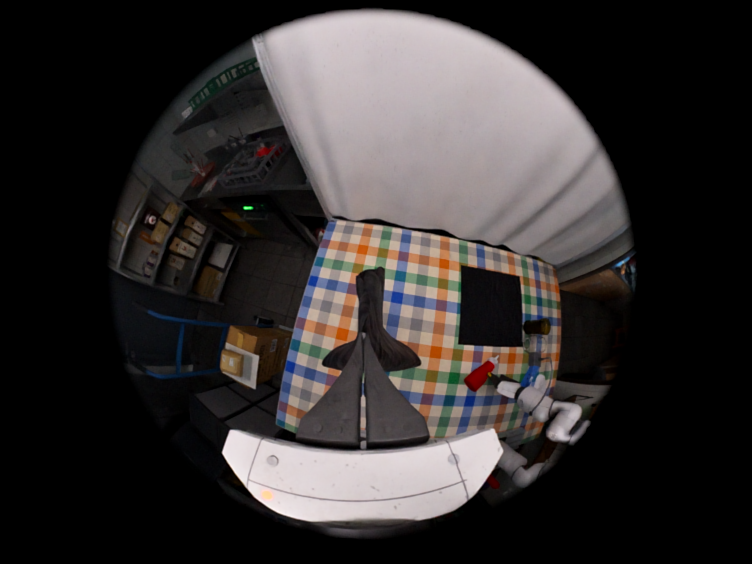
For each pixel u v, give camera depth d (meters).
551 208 0.395
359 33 0.107
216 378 1.165
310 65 0.179
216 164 0.950
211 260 1.343
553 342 0.532
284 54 0.138
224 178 0.683
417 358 0.380
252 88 0.393
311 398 0.538
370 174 0.527
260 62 0.126
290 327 1.345
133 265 0.501
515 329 0.580
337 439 0.056
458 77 0.172
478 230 0.643
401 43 0.126
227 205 0.966
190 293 1.240
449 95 0.221
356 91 0.258
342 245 0.748
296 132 0.377
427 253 0.717
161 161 0.520
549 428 0.134
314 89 0.244
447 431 0.466
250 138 0.850
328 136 0.380
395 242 0.741
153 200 0.604
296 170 0.911
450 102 0.237
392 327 0.621
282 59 0.152
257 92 0.551
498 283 0.653
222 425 0.468
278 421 0.498
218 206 0.963
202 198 0.816
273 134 0.899
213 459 0.348
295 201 0.807
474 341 0.582
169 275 0.956
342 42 0.129
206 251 1.388
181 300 1.160
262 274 1.526
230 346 0.748
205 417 0.468
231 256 1.462
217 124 0.705
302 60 0.164
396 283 0.678
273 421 0.722
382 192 0.605
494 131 0.271
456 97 0.221
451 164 0.406
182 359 1.085
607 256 0.427
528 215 0.461
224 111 0.609
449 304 0.638
